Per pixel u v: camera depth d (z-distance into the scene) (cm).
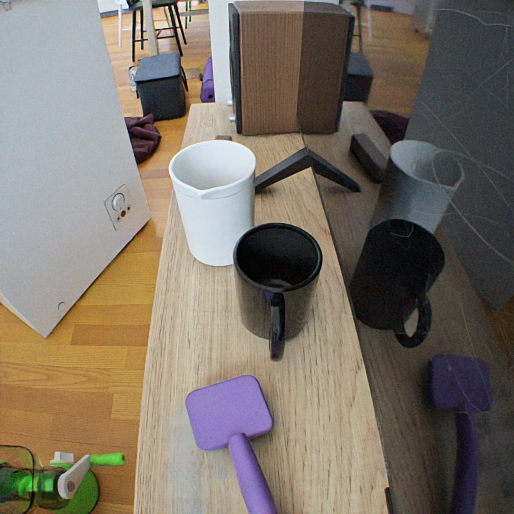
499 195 10.3
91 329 86.3
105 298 93.3
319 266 28.9
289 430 28.1
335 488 24.4
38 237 71.7
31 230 69.1
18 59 50.9
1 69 48.5
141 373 78.6
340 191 30.8
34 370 76.9
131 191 99.6
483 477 10.1
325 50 31.2
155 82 148.7
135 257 103.9
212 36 72.7
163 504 23.4
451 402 13.2
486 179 10.9
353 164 26.5
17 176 61.1
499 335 10.4
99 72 71.1
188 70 218.7
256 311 30.6
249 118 58.2
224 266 40.9
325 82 32.6
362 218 25.3
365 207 24.5
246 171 37.8
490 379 10.7
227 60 77.8
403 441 17.8
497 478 9.3
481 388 11.2
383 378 21.5
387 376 20.9
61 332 85.2
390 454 19.5
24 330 84.8
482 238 11.4
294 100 56.5
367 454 26.3
